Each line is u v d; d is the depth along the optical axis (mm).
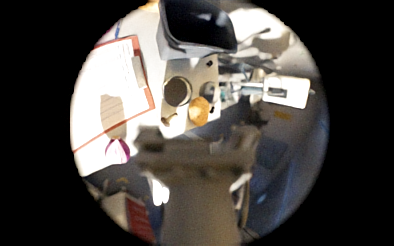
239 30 325
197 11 91
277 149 2816
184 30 153
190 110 258
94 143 119
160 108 231
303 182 839
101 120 125
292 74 1138
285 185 1606
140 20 96
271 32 214
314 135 1085
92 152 115
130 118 178
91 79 84
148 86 187
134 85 162
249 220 2116
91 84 88
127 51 118
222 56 879
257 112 2877
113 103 139
